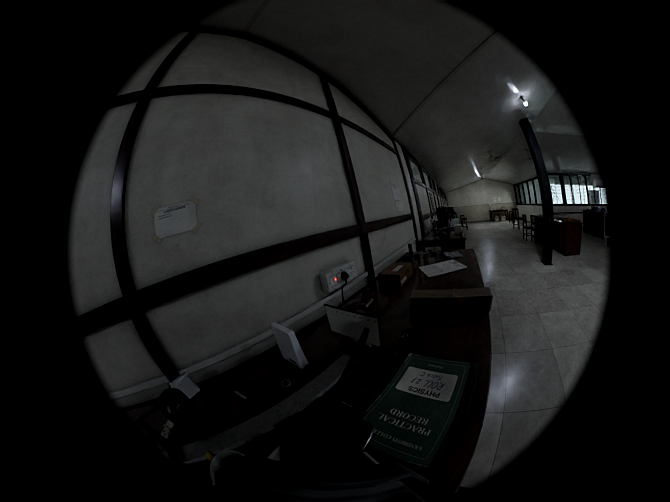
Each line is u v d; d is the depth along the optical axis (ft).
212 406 0.590
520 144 4.916
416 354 1.162
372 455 0.333
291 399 0.819
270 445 0.393
